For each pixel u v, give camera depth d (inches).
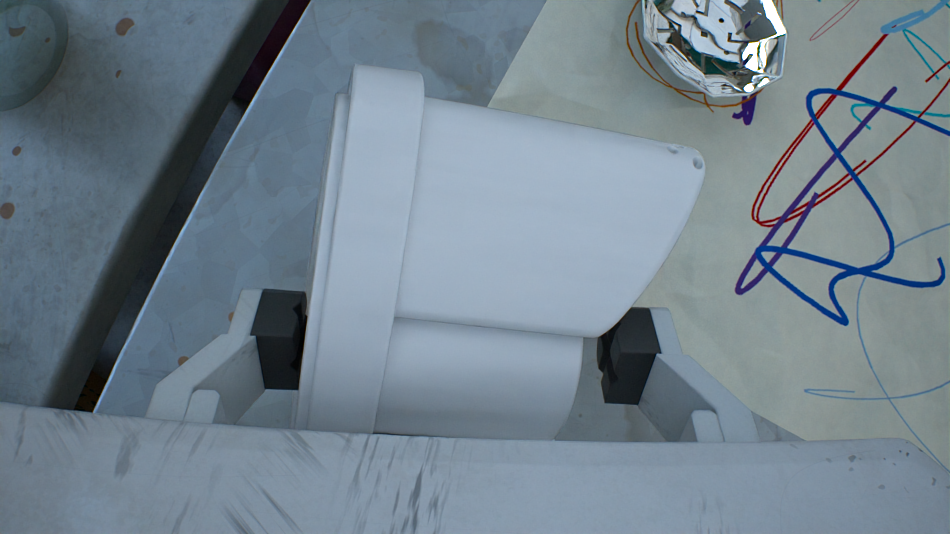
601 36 12.16
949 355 11.73
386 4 12.19
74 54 15.33
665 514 4.65
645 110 12.05
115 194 15.05
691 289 11.80
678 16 12.03
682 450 5.09
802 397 11.65
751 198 11.94
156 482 4.56
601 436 11.59
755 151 12.01
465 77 12.09
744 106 12.08
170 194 16.07
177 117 15.21
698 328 11.74
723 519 4.63
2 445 4.61
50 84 15.27
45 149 15.13
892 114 12.11
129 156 15.13
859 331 11.76
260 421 11.57
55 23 15.40
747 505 4.71
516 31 12.17
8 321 14.79
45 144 15.14
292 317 6.34
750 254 11.86
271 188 11.90
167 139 15.17
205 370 5.74
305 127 11.99
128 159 15.12
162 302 11.72
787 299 11.79
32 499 4.34
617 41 12.16
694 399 5.97
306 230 11.84
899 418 11.62
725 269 11.83
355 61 12.10
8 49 15.35
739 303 11.78
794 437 11.60
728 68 11.65
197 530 4.34
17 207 15.01
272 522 4.44
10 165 15.10
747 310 11.77
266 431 5.00
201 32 15.38
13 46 15.35
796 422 11.61
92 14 15.42
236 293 11.74
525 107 12.04
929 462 5.02
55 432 4.76
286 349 6.26
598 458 4.99
